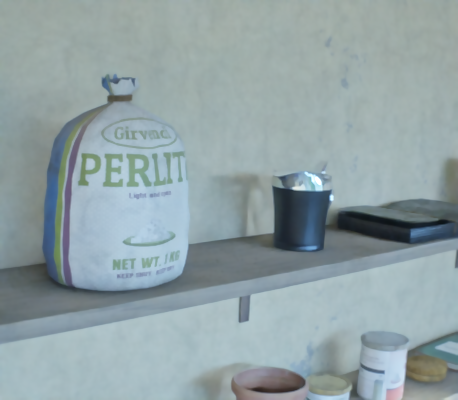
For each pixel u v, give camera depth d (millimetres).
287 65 1471
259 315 1523
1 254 1115
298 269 1213
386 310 1832
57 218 1007
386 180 1750
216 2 1325
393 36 1691
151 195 1016
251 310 1505
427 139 1845
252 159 1444
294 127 1510
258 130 1443
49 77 1126
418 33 1757
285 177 1307
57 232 1010
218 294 1092
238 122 1405
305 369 1651
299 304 1602
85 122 1016
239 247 1355
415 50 1758
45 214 1034
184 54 1295
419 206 1679
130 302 988
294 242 1341
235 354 1492
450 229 1554
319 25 1517
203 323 1421
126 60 1216
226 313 1458
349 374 1748
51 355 1201
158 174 1024
